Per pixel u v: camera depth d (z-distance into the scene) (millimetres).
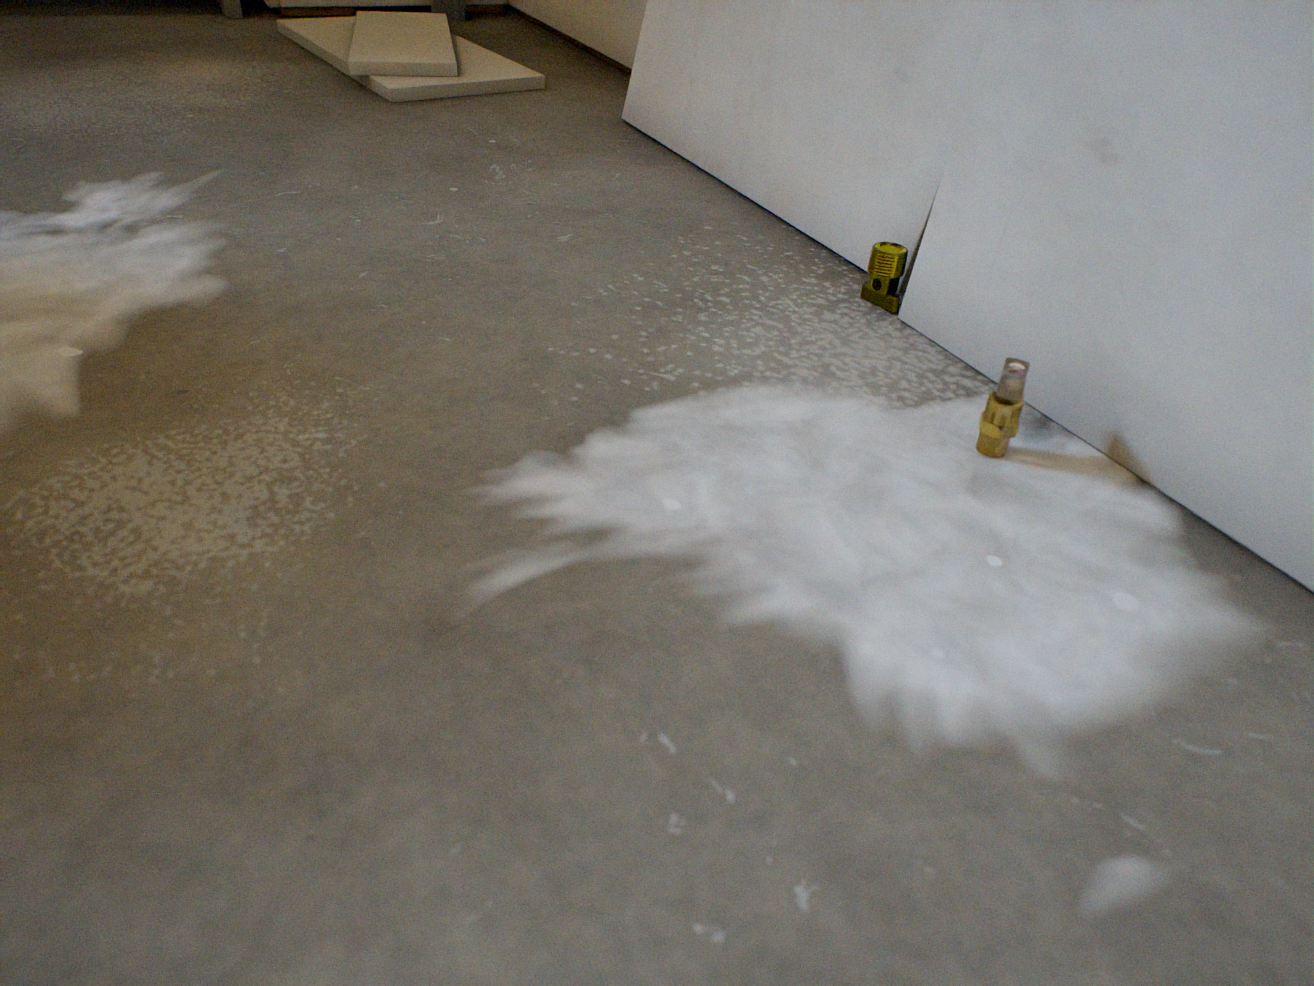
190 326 492
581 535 370
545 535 368
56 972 223
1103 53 414
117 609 322
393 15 1082
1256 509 380
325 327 500
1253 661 335
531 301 541
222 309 510
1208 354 390
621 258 601
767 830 267
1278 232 360
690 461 414
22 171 665
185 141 742
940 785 283
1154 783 288
